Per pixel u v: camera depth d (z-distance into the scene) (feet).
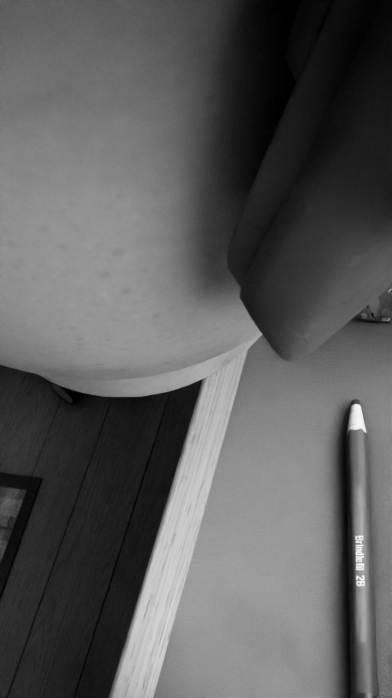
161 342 0.291
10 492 4.703
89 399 4.804
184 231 0.215
